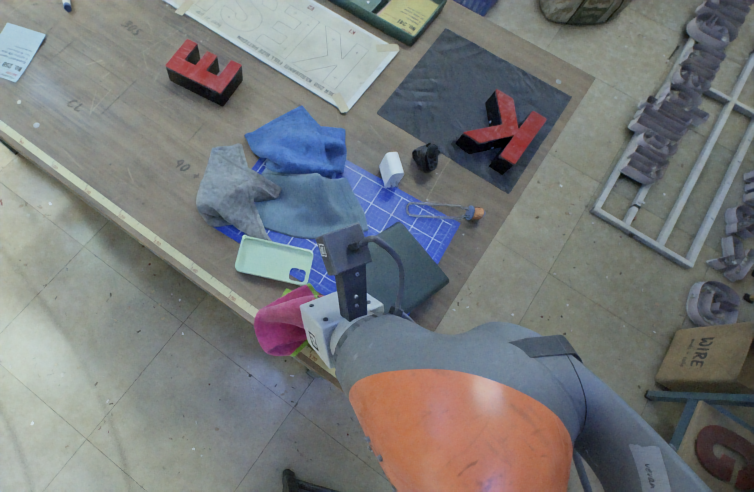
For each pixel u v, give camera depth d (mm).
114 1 847
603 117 1758
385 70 811
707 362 1302
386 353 278
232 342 1444
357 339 316
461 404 210
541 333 1478
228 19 833
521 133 726
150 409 1373
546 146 768
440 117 780
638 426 202
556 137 774
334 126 770
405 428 223
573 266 1556
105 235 1550
